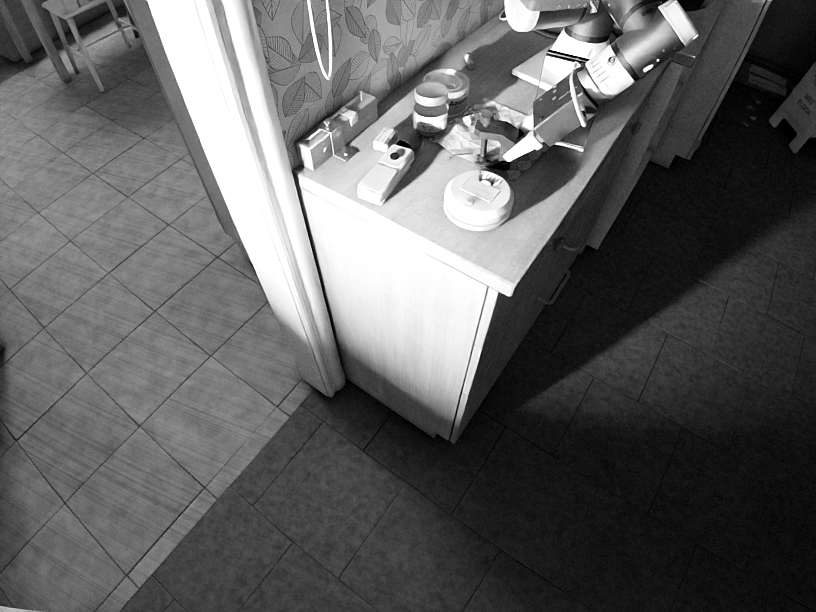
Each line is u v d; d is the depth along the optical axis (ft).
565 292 5.347
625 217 6.015
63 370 4.832
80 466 4.247
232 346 4.996
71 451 4.329
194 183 6.477
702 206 6.141
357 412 4.565
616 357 4.870
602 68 1.962
